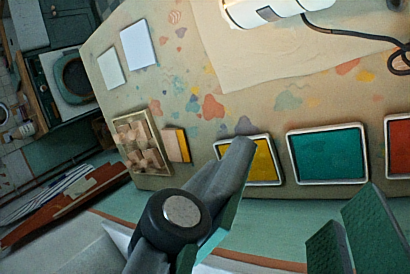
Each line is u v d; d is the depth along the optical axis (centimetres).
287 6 27.7
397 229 7.9
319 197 47.3
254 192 57.7
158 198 6.4
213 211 8.0
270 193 54.9
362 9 29.3
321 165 42.9
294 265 34.8
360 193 11.6
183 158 66.2
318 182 44.3
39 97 153.0
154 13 53.1
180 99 59.6
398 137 32.2
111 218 76.9
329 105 39.1
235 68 47.1
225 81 49.8
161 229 5.6
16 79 160.2
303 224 43.6
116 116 81.4
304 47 37.5
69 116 171.2
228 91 50.4
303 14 33.3
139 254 5.4
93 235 68.3
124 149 83.7
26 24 142.3
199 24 47.5
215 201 7.6
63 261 56.9
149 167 76.1
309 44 36.8
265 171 51.4
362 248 9.1
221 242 47.9
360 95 35.1
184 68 54.8
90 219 81.4
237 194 8.3
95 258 63.3
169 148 66.5
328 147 40.7
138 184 92.1
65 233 75.3
